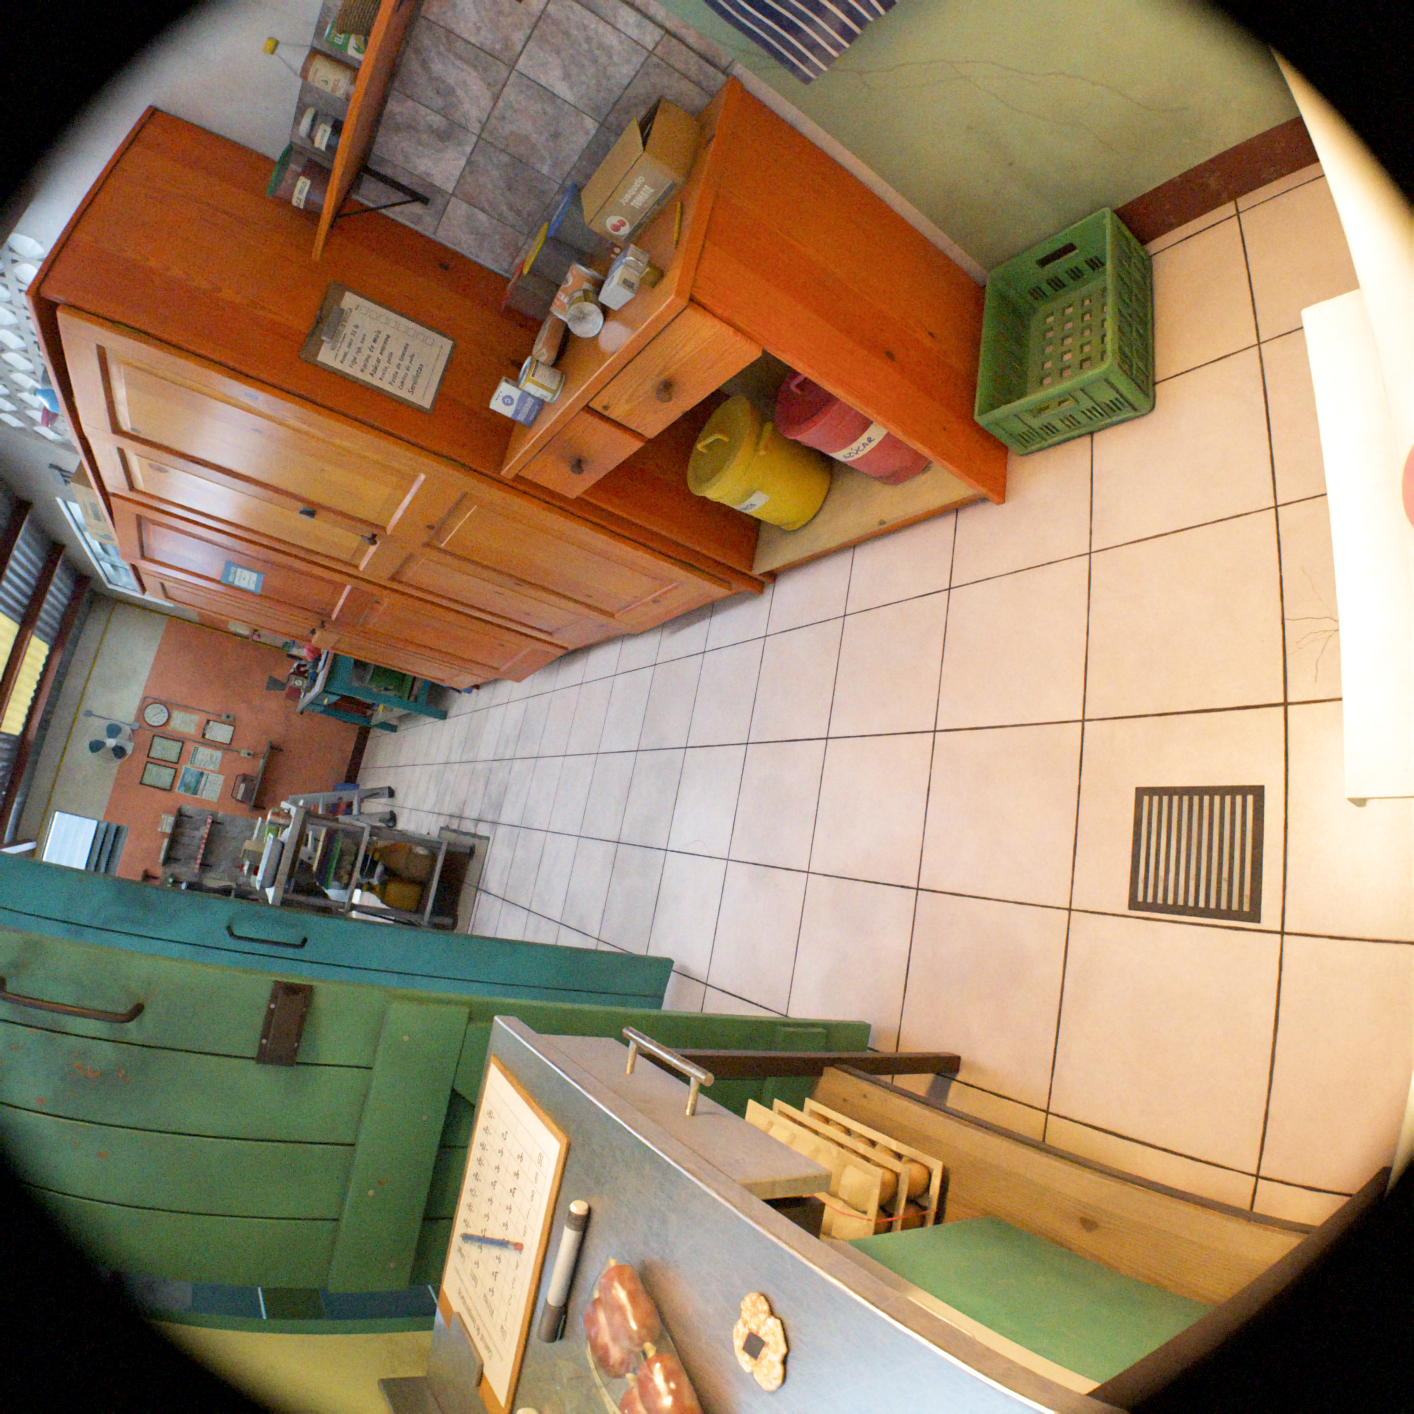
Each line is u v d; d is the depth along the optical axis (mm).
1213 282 1271
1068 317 1539
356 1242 884
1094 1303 599
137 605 6792
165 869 6692
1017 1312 576
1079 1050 1110
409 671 4379
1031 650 1412
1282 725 1004
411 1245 922
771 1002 1715
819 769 1815
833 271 1345
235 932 1475
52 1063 733
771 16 1063
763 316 1229
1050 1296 611
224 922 1463
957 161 1347
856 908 1588
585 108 1360
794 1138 934
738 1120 670
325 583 2833
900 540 1813
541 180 1550
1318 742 957
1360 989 825
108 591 6443
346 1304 1762
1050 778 1301
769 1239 437
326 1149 895
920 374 1454
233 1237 822
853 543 1944
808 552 1976
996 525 1573
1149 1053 1022
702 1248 481
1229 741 1063
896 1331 347
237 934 1478
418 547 2230
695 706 2394
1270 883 959
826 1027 1363
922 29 1111
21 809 6035
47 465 3645
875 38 1144
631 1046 767
